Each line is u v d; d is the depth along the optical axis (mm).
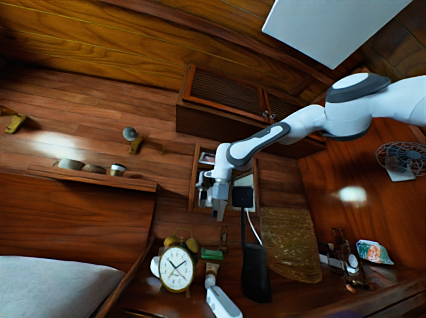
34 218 435
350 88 253
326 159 776
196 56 692
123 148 663
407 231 414
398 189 456
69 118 639
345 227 614
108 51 652
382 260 409
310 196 846
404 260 406
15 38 552
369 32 477
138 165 652
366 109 261
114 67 743
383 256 412
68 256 425
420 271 355
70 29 542
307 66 676
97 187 543
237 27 555
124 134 595
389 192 480
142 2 450
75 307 226
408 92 204
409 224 412
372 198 531
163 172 675
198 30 571
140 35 587
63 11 478
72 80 732
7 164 483
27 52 620
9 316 165
